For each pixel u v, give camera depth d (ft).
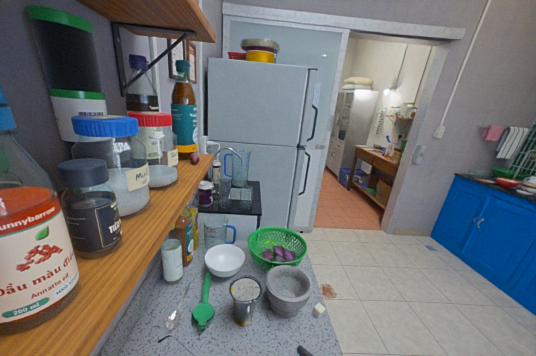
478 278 6.963
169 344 1.888
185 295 2.341
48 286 0.514
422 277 6.764
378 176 11.733
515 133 7.380
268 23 6.094
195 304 2.273
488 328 5.345
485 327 5.361
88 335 0.518
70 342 0.497
